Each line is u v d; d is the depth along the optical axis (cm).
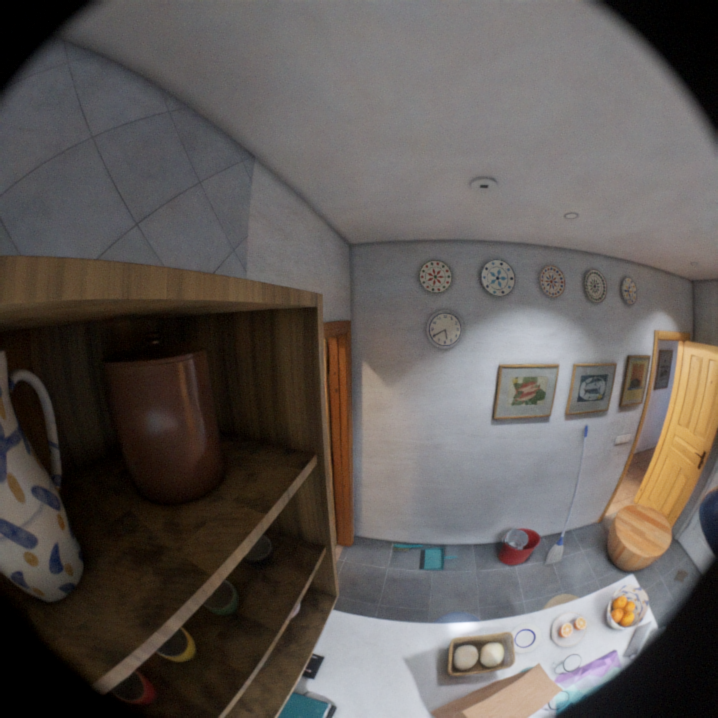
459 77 26.0
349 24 16.1
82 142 12.6
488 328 144.9
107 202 22.0
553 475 135.2
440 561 149.0
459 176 68.6
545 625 26.8
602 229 72.9
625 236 67.3
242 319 34.2
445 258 147.9
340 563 159.0
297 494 35.4
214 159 42.9
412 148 56.3
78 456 17.8
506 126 37.2
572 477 128.9
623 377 109.4
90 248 21.3
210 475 22.3
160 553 11.7
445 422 159.8
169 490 18.1
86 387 21.2
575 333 124.0
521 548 116.7
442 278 149.5
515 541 134.4
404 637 45.7
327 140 53.7
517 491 146.0
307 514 35.5
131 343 29.6
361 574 145.8
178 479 18.8
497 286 139.1
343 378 160.9
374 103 38.5
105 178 19.9
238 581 24.9
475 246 140.8
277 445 35.1
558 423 133.0
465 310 148.2
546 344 132.6
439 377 158.1
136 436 16.6
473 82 26.3
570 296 122.6
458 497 161.6
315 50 22.3
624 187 35.0
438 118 41.3
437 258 149.5
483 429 152.0
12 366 9.4
